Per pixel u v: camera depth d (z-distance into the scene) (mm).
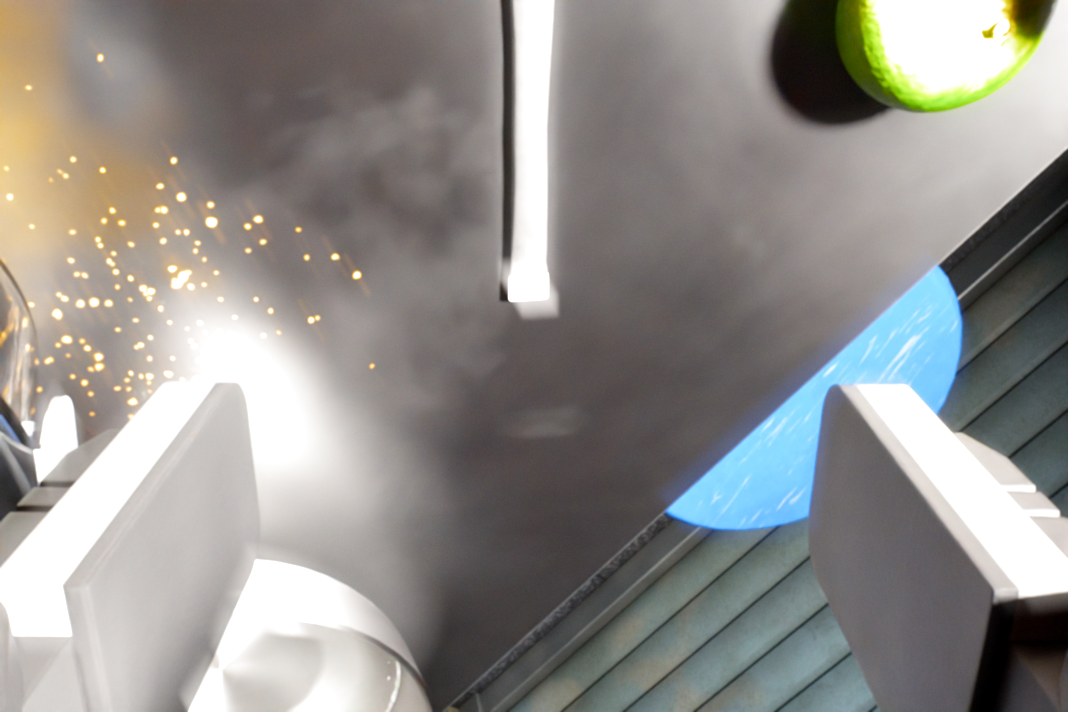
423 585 371
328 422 317
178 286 278
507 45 260
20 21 231
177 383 94
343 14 246
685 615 1742
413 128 267
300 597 302
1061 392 1423
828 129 296
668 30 267
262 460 320
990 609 63
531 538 369
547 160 282
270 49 247
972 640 66
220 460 91
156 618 75
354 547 351
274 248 278
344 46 251
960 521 71
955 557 69
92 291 273
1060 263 1526
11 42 233
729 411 355
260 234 275
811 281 329
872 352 775
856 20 249
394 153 270
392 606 373
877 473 84
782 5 271
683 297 320
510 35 258
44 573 64
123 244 268
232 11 240
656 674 1732
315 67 252
